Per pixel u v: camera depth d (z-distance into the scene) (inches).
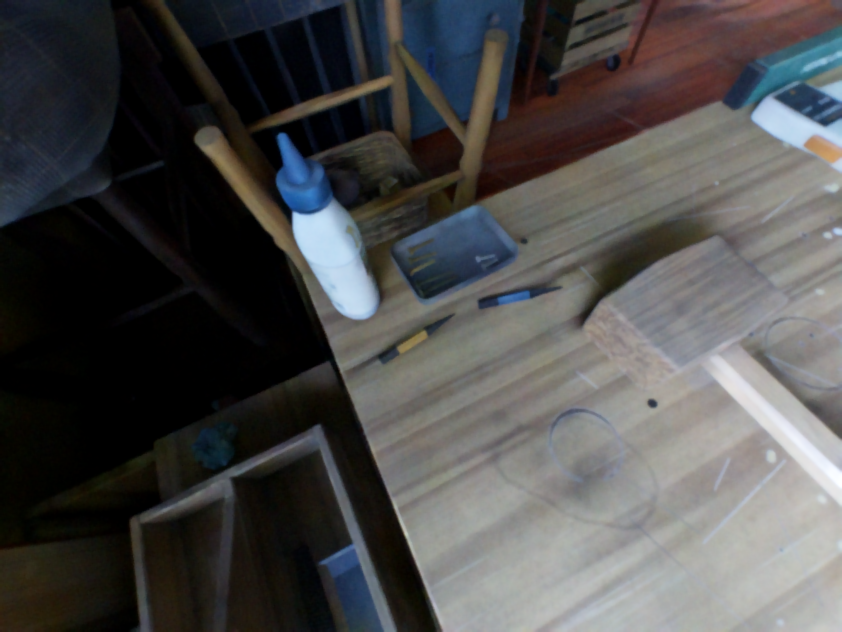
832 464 10.11
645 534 11.03
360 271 12.33
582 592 10.50
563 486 11.76
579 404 12.88
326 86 30.38
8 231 24.96
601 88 70.11
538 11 55.54
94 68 11.22
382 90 52.92
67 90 10.25
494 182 60.90
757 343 13.45
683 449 12.01
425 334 14.11
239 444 19.35
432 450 12.51
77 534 20.70
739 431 12.15
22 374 20.12
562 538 11.12
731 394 11.76
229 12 24.24
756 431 12.12
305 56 34.43
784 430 10.72
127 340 29.41
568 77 72.32
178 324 29.77
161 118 23.79
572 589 10.55
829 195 16.26
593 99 68.81
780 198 16.36
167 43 23.79
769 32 74.66
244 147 22.08
